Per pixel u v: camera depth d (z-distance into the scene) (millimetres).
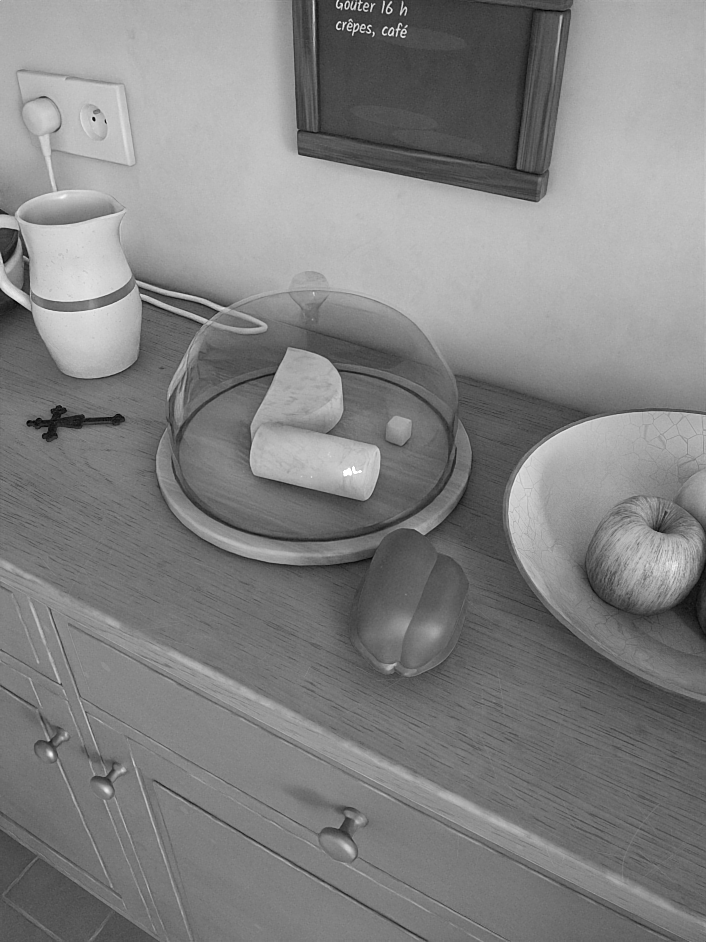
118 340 798
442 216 756
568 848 450
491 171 685
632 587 535
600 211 679
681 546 522
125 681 666
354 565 620
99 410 777
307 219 835
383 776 499
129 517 660
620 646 523
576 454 637
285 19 725
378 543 616
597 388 773
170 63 814
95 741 796
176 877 927
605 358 751
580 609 546
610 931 501
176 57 806
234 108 805
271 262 891
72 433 748
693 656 535
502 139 671
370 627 507
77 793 941
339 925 740
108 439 741
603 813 465
